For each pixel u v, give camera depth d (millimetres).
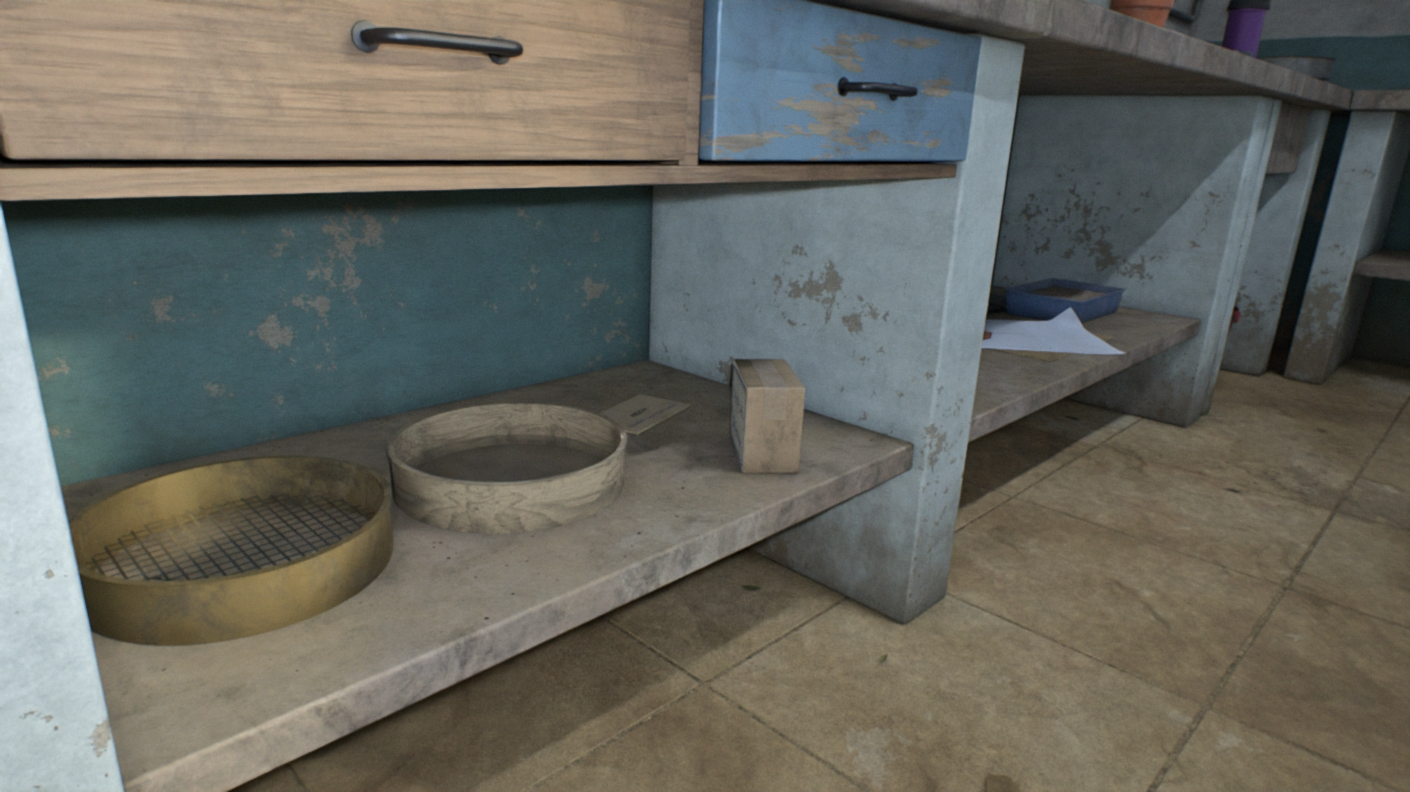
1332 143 2868
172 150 438
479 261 1231
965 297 1113
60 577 452
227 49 445
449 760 937
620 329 1459
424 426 1013
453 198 1178
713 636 1185
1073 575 1391
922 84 915
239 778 573
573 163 678
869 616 1249
